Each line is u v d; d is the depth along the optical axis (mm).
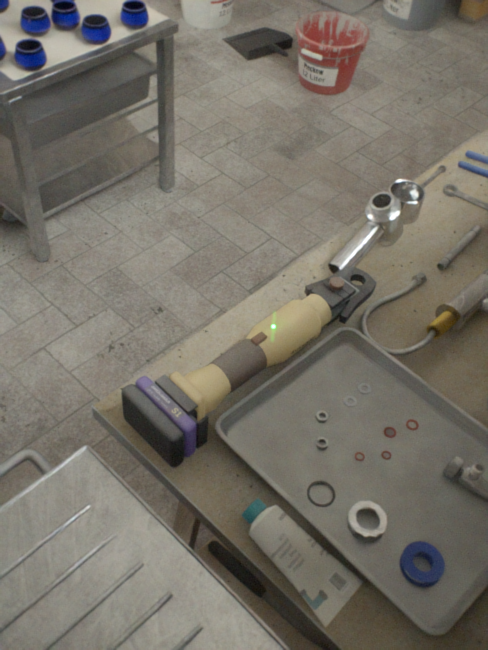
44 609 829
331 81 3107
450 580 947
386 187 2772
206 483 1021
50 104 2186
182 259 2457
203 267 2438
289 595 926
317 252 1342
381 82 3258
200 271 2425
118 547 880
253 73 3248
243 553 958
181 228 2558
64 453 1950
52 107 2176
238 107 3068
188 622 828
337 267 1306
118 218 2573
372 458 1058
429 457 1065
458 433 1095
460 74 3337
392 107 3132
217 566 1471
